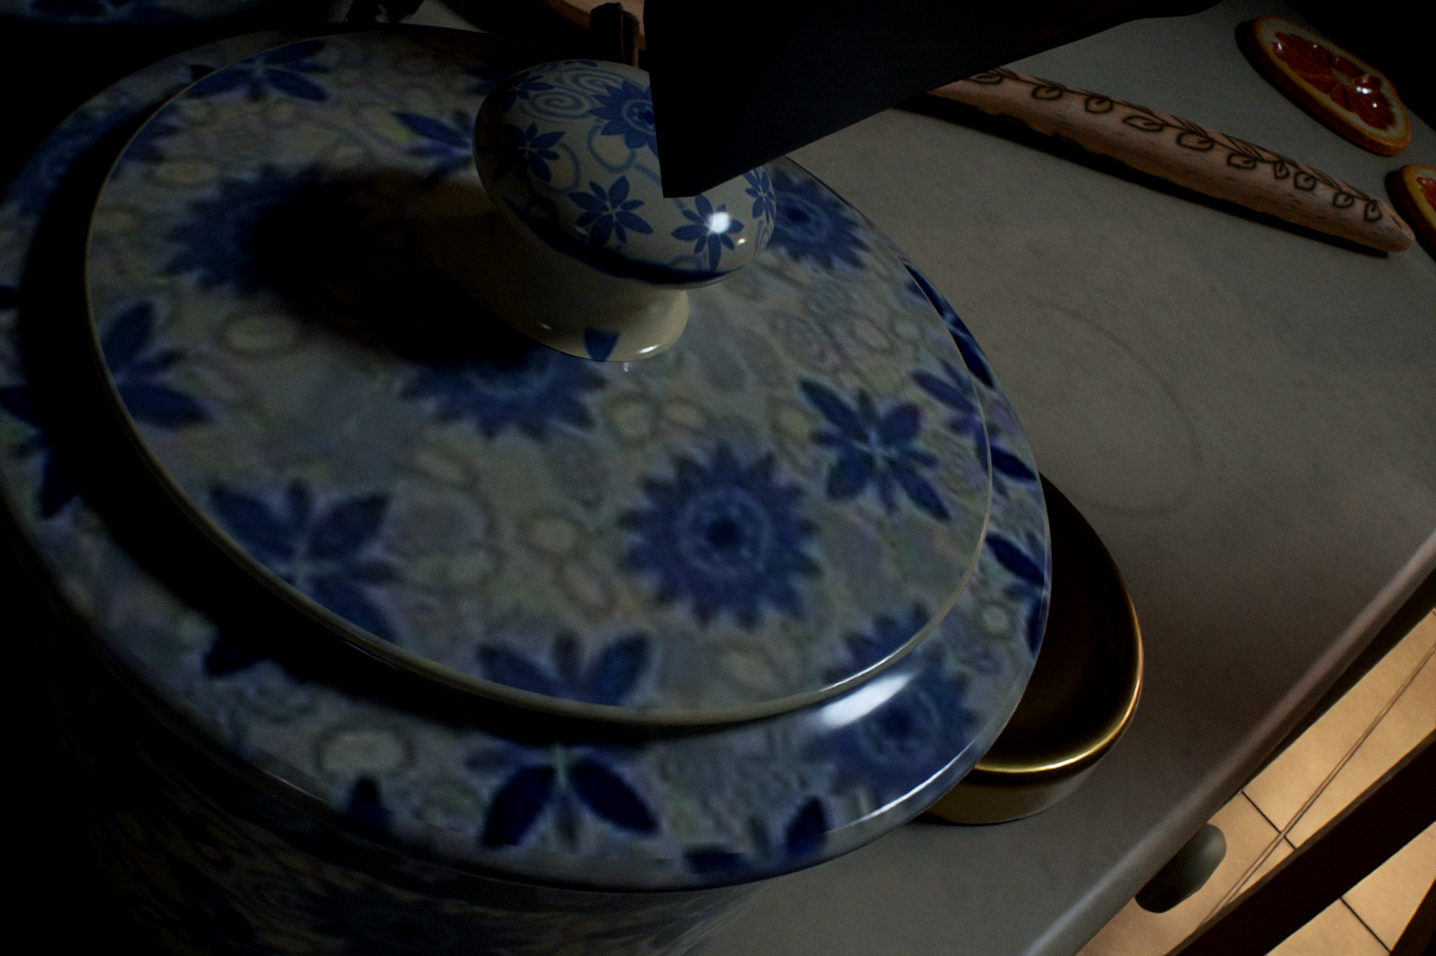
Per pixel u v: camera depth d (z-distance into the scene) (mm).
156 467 120
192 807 133
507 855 117
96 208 136
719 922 160
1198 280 396
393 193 148
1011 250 367
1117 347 357
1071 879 245
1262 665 301
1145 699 281
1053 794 248
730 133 64
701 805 126
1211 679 292
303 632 120
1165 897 439
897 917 228
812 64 54
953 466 157
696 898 142
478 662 120
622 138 133
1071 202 396
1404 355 419
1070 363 345
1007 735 244
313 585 119
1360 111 531
